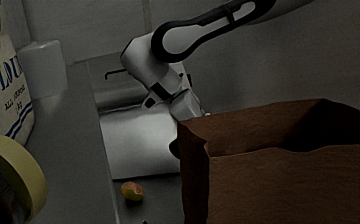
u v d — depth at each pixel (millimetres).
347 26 1280
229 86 1424
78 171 250
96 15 1360
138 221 788
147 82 739
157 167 963
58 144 312
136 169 979
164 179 933
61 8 1365
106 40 1404
